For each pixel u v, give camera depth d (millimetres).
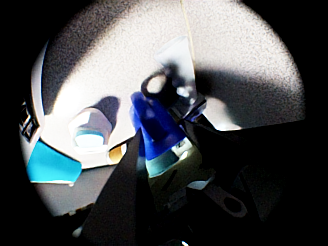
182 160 6587
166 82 103
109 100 70
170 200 64
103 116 76
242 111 66
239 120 84
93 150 70
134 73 63
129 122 134
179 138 71
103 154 163
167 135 67
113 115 93
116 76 53
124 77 60
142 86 86
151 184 3949
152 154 66
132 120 95
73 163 67
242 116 71
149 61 59
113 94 68
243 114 67
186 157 6700
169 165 189
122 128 134
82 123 51
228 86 65
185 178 2726
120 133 143
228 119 121
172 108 166
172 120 89
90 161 137
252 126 56
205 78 100
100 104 64
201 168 2666
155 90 106
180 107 157
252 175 484
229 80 56
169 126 76
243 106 59
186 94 104
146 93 101
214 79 82
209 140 55
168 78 97
